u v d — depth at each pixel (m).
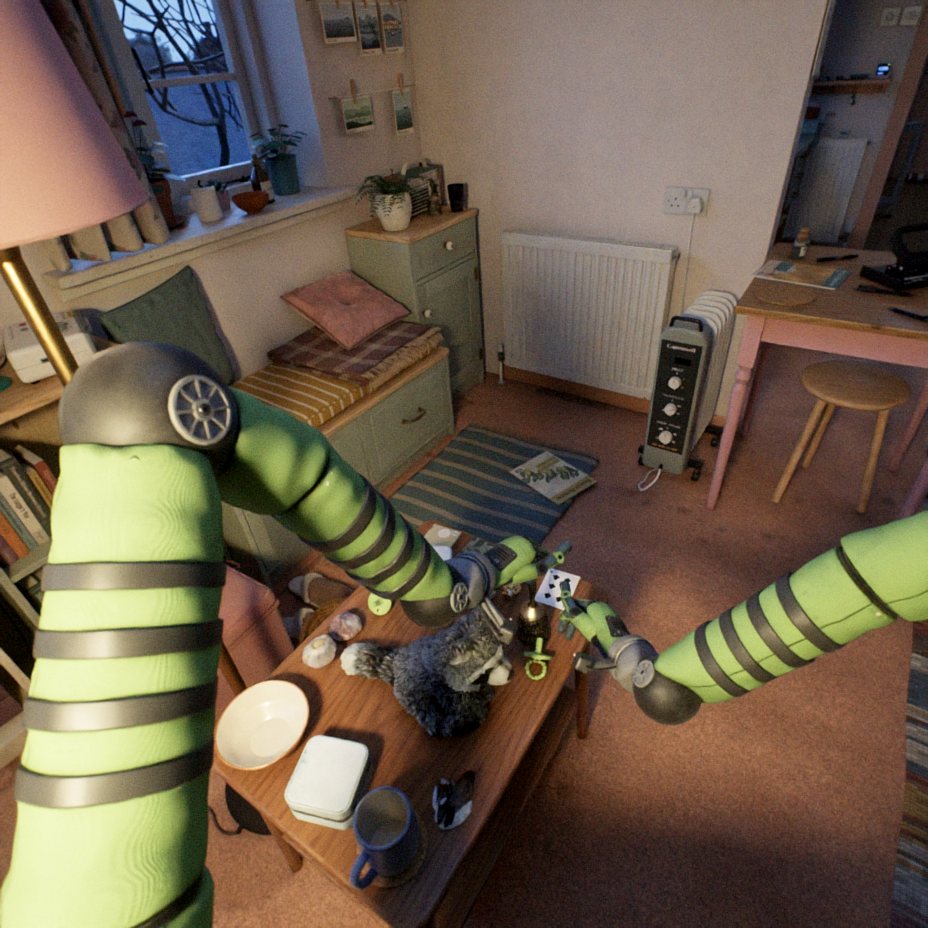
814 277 1.695
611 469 2.260
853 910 1.103
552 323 2.501
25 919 0.278
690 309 1.973
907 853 1.168
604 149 2.094
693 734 1.397
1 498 1.334
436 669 0.856
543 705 0.934
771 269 1.773
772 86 1.729
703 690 0.613
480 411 2.681
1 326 1.459
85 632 0.304
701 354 1.785
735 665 0.580
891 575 0.482
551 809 1.283
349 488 0.487
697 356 1.794
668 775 1.324
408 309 2.317
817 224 3.913
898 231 1.604
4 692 1.444
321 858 0.778
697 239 2.075
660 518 2.016
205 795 0.339
